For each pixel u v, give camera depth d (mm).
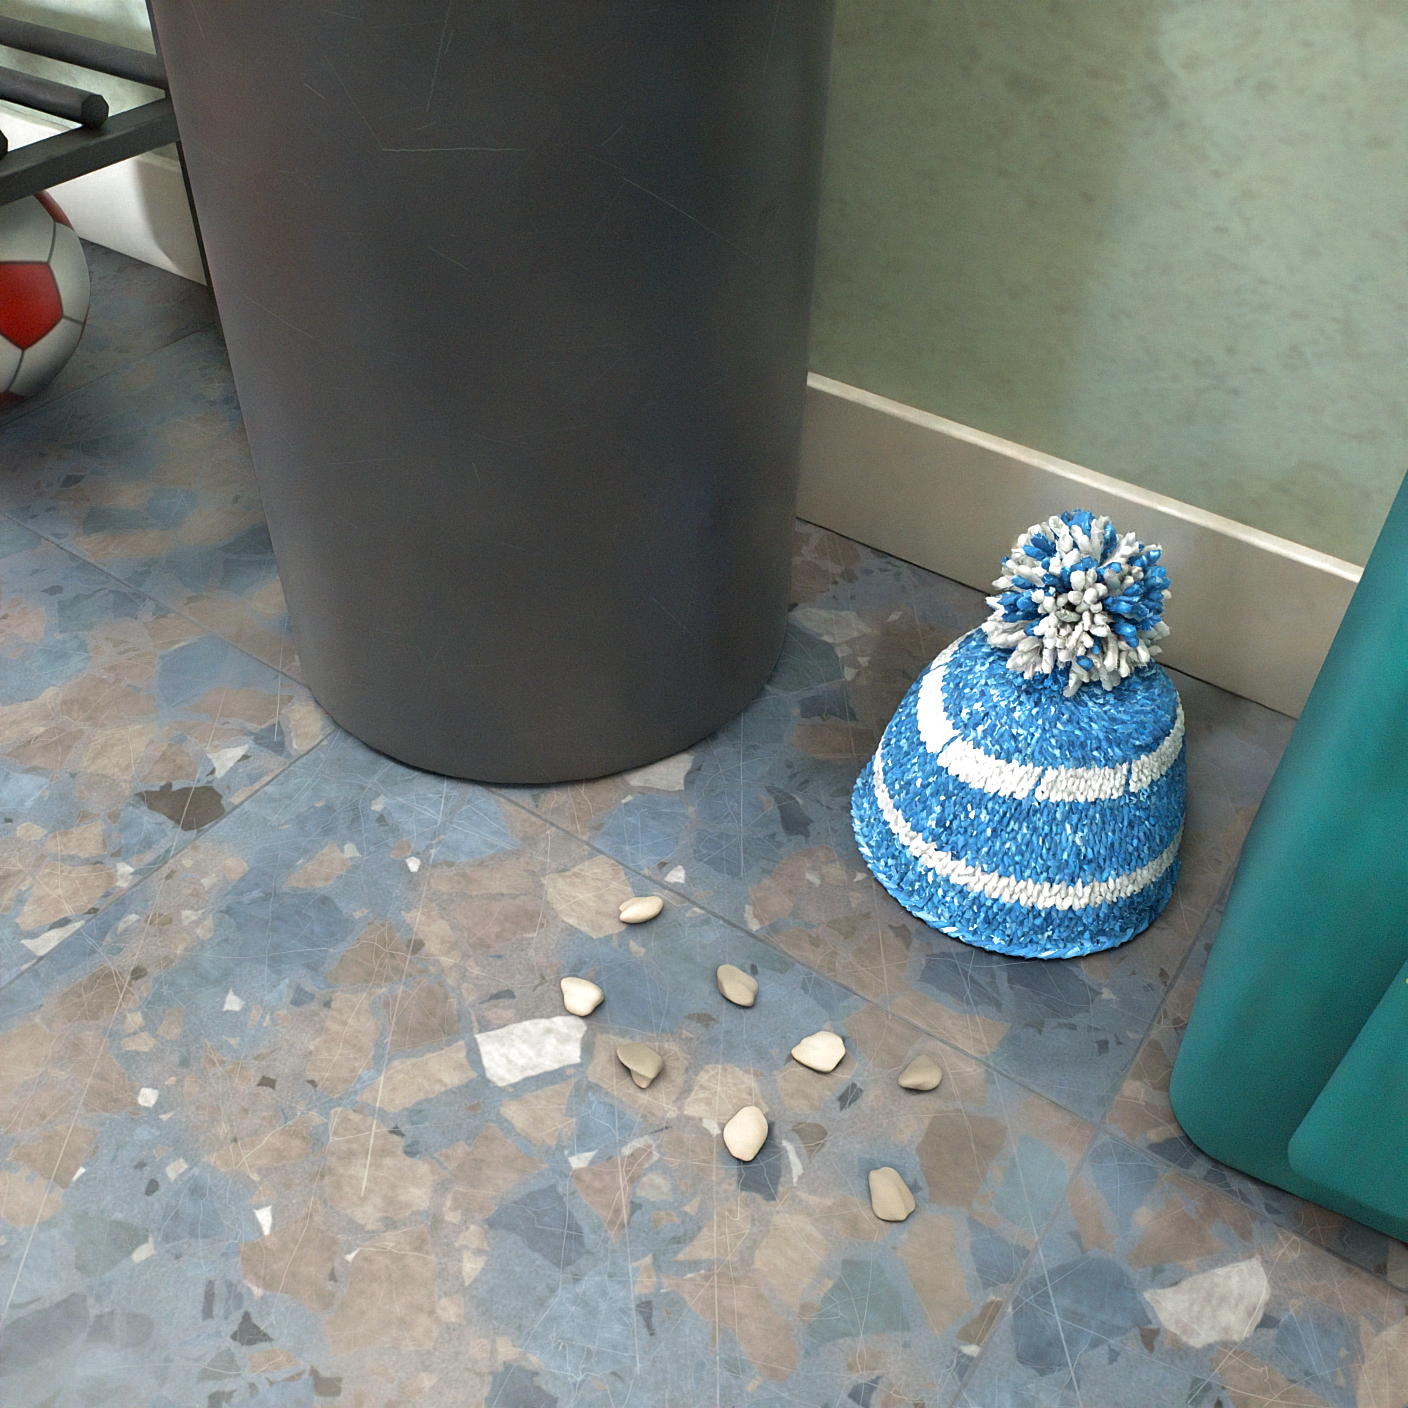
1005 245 480
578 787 475
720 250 363
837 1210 359
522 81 310
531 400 367
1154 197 439
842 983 415
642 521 406
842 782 480
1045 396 505
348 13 300
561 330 355
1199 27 401
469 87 309
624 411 378
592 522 400
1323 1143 319
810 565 576
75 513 594
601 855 451
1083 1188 365
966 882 417
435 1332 331
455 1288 340
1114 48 419
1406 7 366
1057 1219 358
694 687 468
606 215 337
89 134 590
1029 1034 402
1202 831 466
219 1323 331
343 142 322
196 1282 338
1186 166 427
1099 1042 400
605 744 464
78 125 767
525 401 367
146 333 723
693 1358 328
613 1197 360
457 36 301
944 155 474
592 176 329
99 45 644
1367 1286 344
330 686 477
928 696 433
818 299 540
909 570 576
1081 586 387
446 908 433
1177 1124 380
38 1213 350
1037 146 452
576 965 417
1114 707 403
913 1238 353
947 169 476
